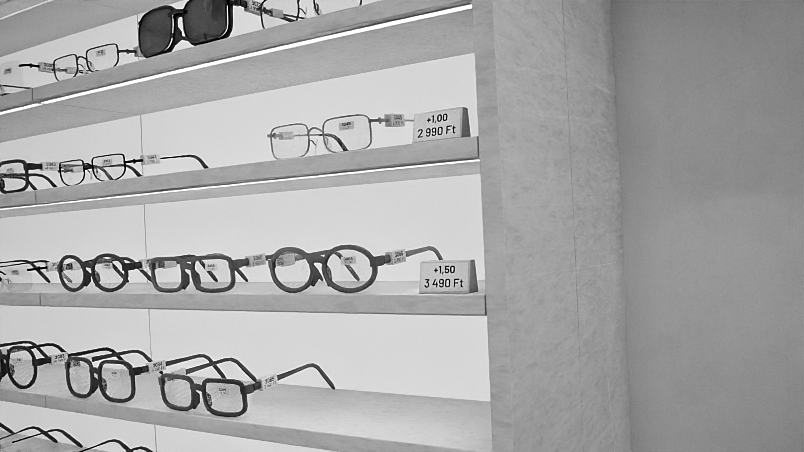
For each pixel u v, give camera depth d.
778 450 0.759
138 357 1.022
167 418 0.761
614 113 0.833
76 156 1.085
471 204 0.754
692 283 0.802
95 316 1.069
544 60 0.652
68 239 1.099
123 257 0.948
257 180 0.701
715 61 0.785
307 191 0.862
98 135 1.057
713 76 0.786
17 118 0.981
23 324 1.165
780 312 0.757
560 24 0.693
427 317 0.783
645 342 0.829
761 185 0.764
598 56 0.791
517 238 0.584
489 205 0.569
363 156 0.628
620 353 0.815
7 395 0.914
